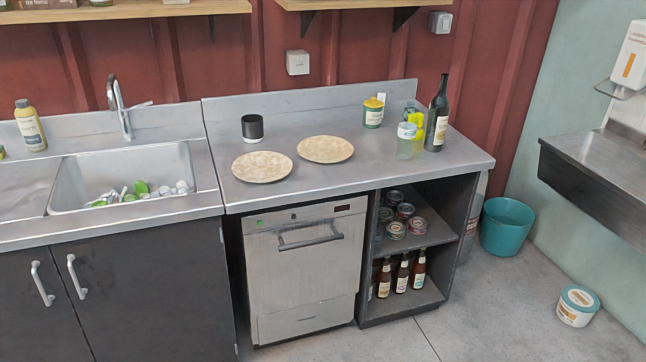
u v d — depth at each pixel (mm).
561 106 2260
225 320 1619
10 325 1327
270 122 1844
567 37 2160
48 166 1497
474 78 2248
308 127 1812
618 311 2117
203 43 1726
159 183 1731
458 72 2150
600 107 2047
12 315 1311
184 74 1764
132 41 1637
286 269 1635
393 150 1661
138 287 1412
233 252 2109
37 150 1571
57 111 1678
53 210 1322
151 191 1738
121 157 1626
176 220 1305
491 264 2446
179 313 1527
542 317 2133
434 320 2103
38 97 1630
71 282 1320
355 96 2002
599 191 1664
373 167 1549
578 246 2290
